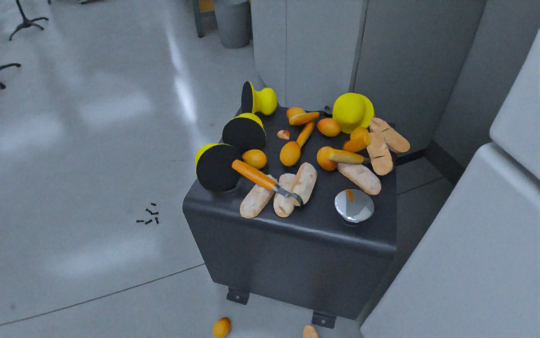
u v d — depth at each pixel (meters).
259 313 0.813
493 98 0.848
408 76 0.855
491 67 0.823
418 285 0.439
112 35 2.359
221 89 1.651
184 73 1.802
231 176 0.595
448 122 1.049
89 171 1.230
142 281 0.886
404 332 0.514
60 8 3.212
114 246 0.973
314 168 0.611
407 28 0.733
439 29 0.772
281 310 0.817
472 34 0.828
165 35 2.268
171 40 2.187
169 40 2.189
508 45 0.749
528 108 0.219
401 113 0.961
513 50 0.739
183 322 0.799
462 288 0.347
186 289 0.866
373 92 0.848
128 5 2.976
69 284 0.876
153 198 1.116
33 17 3.093
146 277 0.895
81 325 0.788
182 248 0.963
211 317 0.808
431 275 0.403
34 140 1.404
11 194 1.150
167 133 1.390
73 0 3.423
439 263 0.380
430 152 1.181
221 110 1.507
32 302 0.830
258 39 1.444
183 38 2.201
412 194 1.087
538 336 0.246
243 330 0.782
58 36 2.481
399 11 0.689
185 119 1.464
